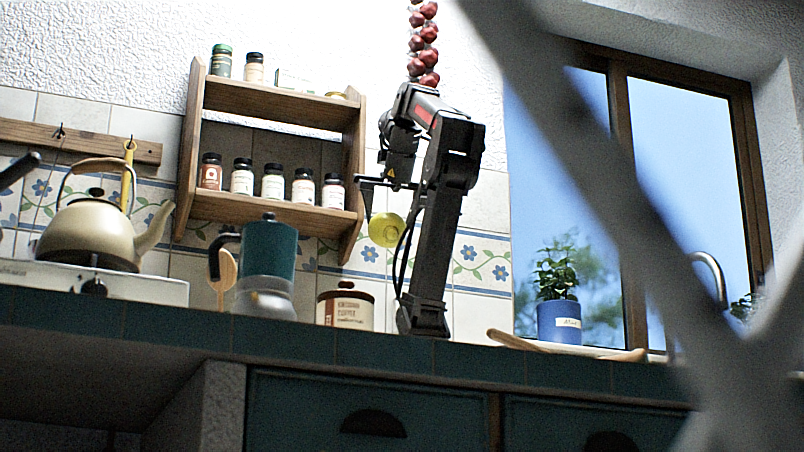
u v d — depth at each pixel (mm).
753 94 3297
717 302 313
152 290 1755
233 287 2308
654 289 315
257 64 2405
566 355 1798
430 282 1952
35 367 1699
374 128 2578
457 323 2460
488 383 1733
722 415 312
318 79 2573
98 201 1905
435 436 1701
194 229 2323
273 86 2525
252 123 2474
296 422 1633
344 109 2421
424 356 1709
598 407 1822
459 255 2523
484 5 326
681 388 1853
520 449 1743
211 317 1613
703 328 311
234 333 1616
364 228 2464
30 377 1757
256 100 2388
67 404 1921
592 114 321
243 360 1633
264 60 2542
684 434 1859
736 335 311
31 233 2150
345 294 1893
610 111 3124
